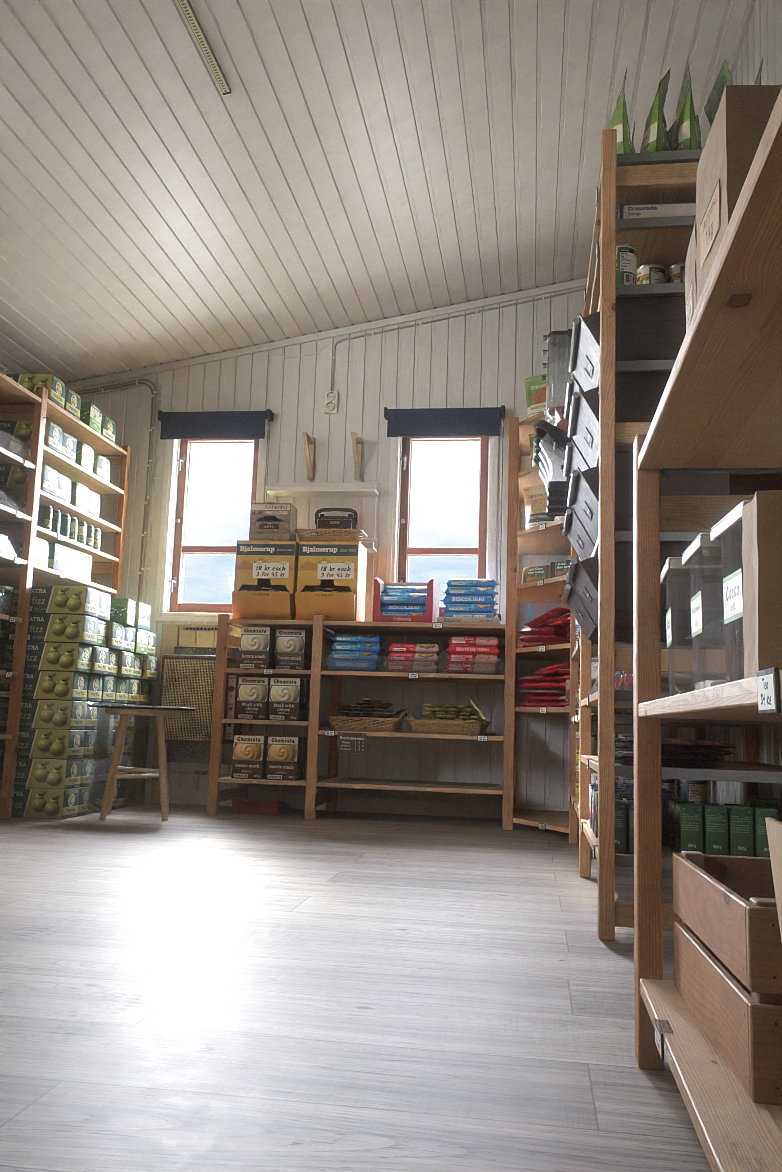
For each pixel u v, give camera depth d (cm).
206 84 310.4
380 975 164.1
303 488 476.9
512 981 163.2
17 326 449.7
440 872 280.8
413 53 310.3
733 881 121.4
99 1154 94.6
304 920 207.0
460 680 437.6
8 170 338.2
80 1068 117.1
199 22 284.7
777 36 275.0
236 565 445.0
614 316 216.0
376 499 483.4
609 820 200.9
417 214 403.4
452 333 489.3
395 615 428.3
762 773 201.5
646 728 129.0
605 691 204.7
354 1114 105.9
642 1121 106.9
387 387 490.2
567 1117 107.2
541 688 410.8
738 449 122.9
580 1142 100.9
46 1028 131.5
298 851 315.5
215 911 213.6
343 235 411.0
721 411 108.7
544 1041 132.7
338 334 496.6
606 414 213.1
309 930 197.3
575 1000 153.2
